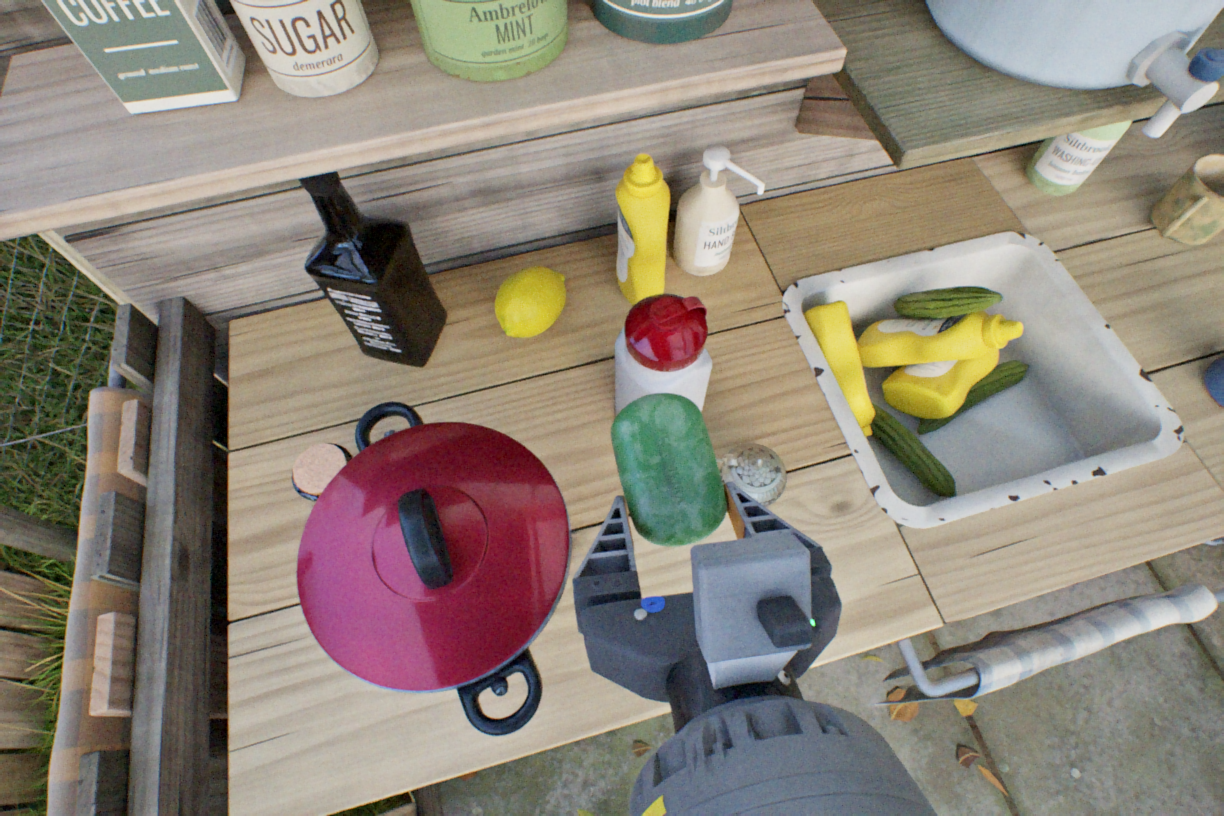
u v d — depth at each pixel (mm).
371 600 416
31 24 461
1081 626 608
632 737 1341
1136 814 1261
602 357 741
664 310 514
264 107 438
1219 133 902
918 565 625
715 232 720
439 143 436
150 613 564
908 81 517
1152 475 664
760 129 748
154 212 627
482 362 739
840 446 685
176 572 591
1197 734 1324
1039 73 497
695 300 522
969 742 1325
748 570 191
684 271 797
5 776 1198
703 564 191
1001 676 585
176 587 585
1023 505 651
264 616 611
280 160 415
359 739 561
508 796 1294
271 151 417
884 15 559
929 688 584
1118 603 627
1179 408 700
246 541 645
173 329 707
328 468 582
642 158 621
